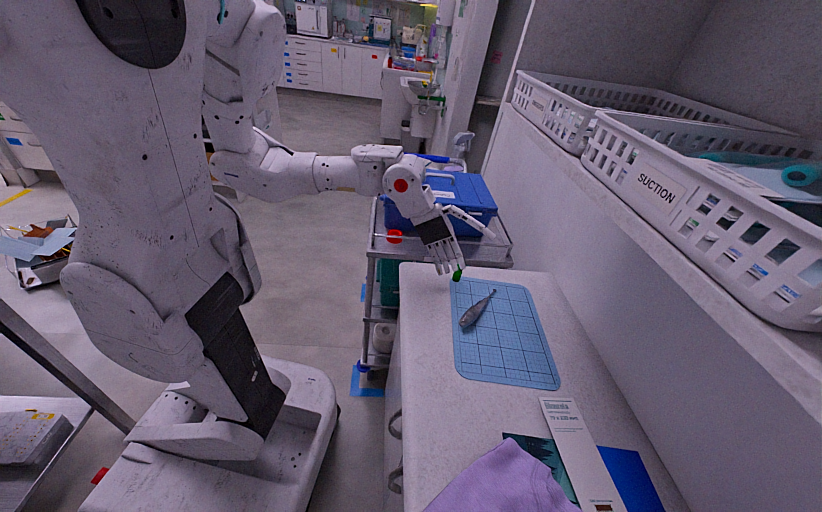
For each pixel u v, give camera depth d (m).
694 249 0.212
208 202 0.430
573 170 0.348
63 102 0.246
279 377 0.836
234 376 0.622
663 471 0.508
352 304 1.846
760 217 0.175
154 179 0.332
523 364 0.633
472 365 0.616
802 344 0.165
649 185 0.249
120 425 1.122
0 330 0.747
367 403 1.402
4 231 1.804
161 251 0.373
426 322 0.690
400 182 0.613
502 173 1.300
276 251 2.132
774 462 0.380
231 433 0.706
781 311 0.166
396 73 3.359
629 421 0.568
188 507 0.777
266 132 2.972
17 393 1.262
